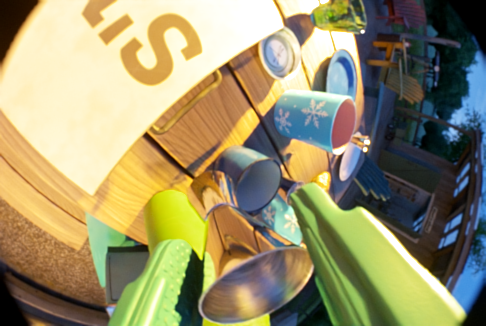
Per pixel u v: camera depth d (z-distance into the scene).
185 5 0.087
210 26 0.105
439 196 2.785
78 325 0.598
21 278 0.396
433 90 20.044
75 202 0.161
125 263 0.308
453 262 1.208
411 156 3.923
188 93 0.208
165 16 0.084
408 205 5.724
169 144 0.221
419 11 1.183
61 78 0.061
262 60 0.221
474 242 3.686
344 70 0.382
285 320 4.372
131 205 0.216
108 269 0.271
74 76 0.067
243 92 0.266
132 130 0.107
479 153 1.466
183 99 0.208
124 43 0.078
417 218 5.196
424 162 3.539
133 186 0.209
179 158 0.237
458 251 1.226
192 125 0.229
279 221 0.350
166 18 0.086
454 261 1.202
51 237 0.598
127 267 0.301
